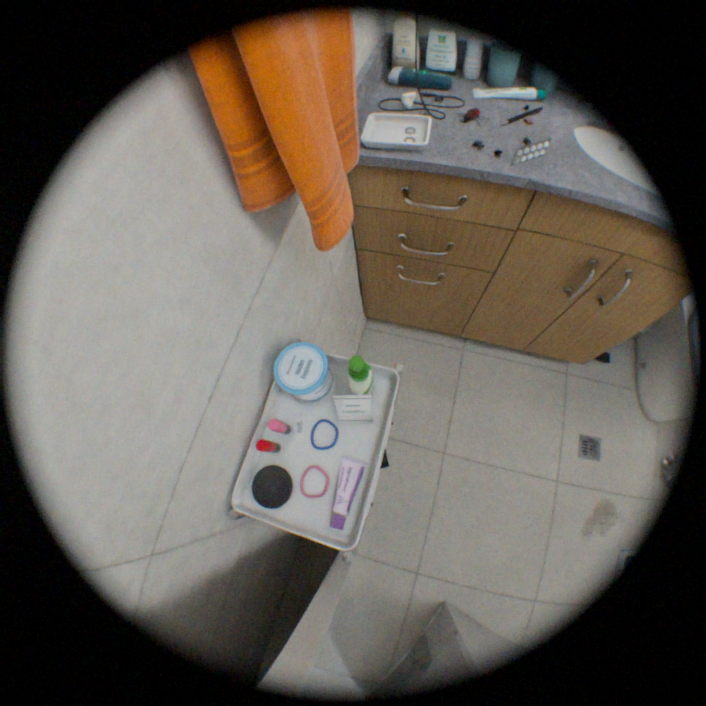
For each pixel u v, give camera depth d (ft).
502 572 3.258
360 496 1.611
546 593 3.093
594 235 1.957
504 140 1.843
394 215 2.406
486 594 3.191
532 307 2.965
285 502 1.601
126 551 0.924
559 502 3.451
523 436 3.787
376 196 2.277
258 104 0.806
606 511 3.321
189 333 1.058
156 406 0.974
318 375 1.578
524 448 3.734
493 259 2.528
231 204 1.101
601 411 3.765
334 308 2.779
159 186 0.780
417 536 3.518
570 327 3.059
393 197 2.240
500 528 3.439
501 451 3.756
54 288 0.578
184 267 0.959
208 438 1.315
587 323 2.898
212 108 0.745
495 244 2.366
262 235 1.362
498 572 3.264
